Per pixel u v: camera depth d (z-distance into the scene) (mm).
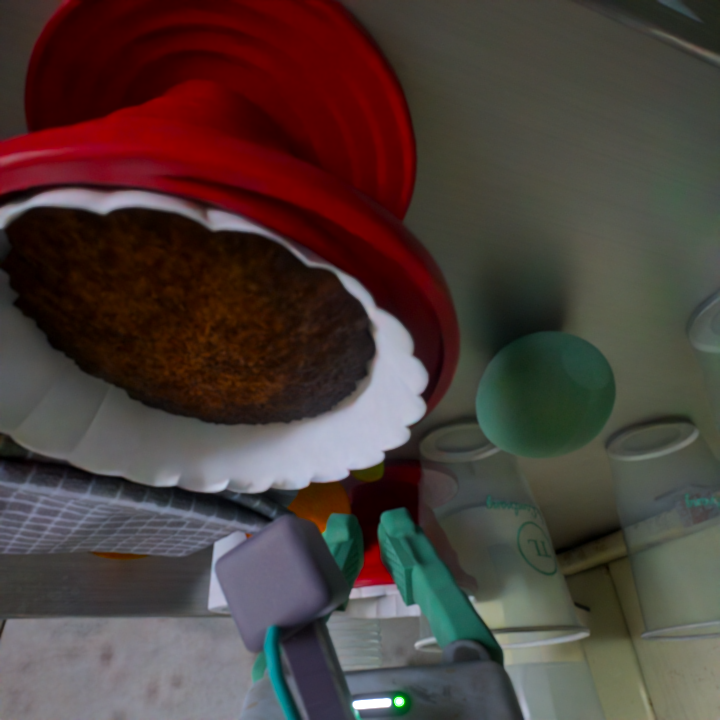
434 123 158
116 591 474
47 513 236
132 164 72
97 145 70
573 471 413
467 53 142
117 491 205
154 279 100
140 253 96
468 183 177
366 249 94
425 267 92
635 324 251
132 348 116
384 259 96
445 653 182
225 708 465
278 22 128
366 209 83
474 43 140
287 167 77
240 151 75
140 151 70
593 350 220
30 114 141
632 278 223
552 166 173
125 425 148
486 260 209
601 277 221
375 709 150
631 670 520
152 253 96
